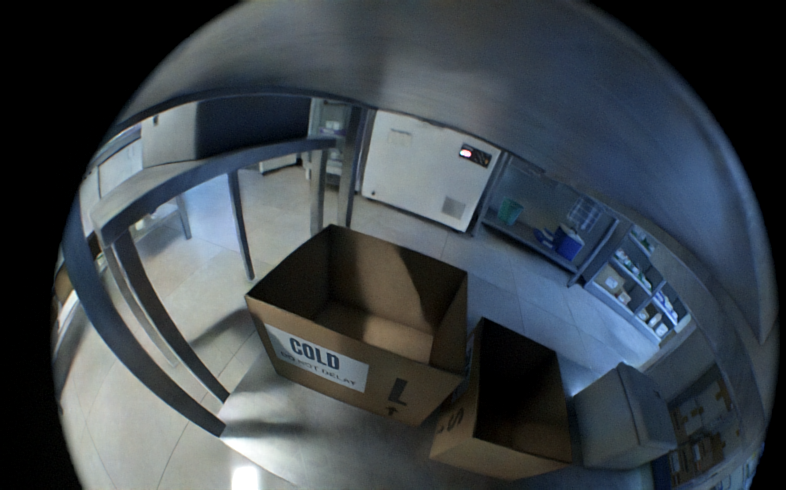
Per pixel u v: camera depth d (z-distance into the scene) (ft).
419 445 1.444
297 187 5.368
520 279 5.222
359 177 5.374
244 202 4.151
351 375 1.144
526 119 0.328
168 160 0.499
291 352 1.128
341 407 1.457
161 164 0.511
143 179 0.371
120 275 0.676
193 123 0.381
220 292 2.403
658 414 1.290
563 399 1.269
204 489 1.092
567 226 6.535
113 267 0.570
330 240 1.588
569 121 0.206
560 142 0.356
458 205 5.234
